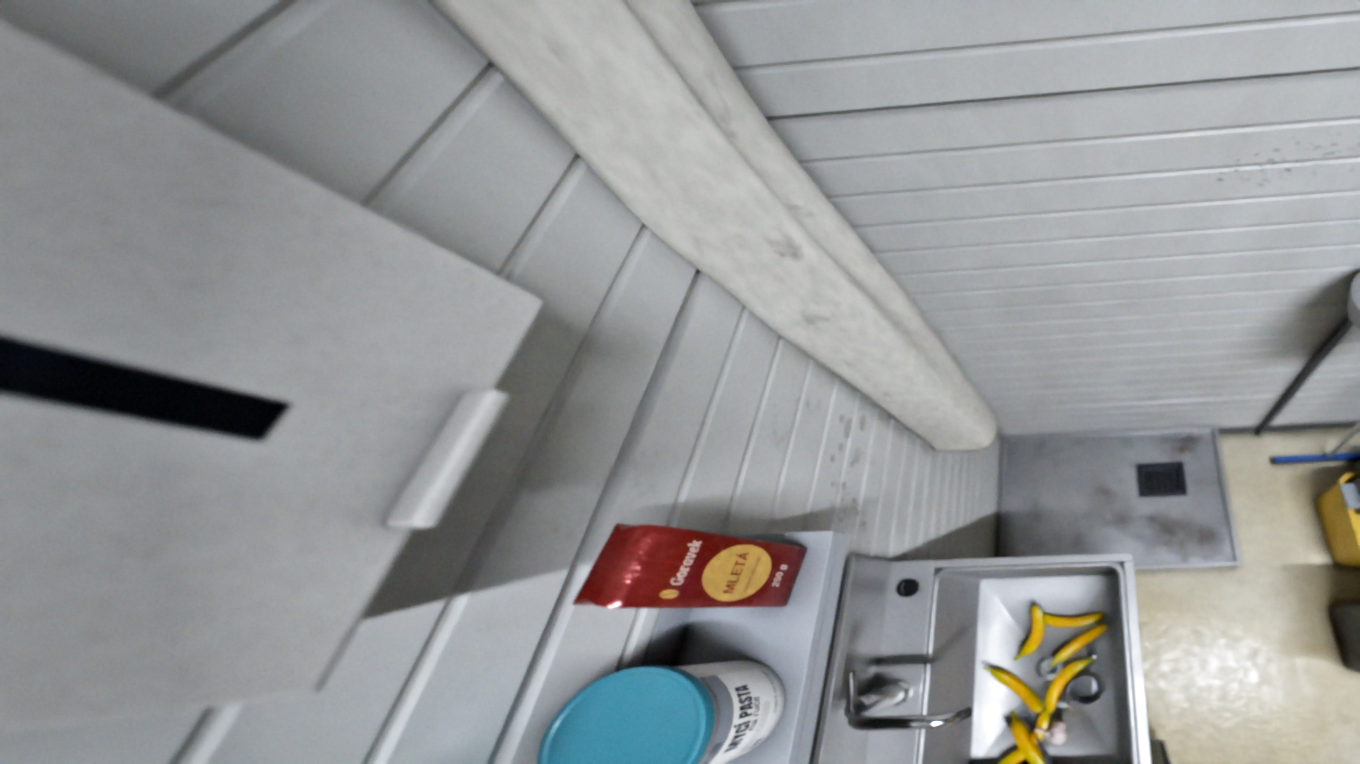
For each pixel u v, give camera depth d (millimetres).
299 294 181
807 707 433
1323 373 1394
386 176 288
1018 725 898
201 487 158
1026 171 710
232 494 164
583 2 326
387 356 201
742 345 560
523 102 360
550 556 356
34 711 132
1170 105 622
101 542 142
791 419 636
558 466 365
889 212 776
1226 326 1135
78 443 140
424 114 306
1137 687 731
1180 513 1671
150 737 206
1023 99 613
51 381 137
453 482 207
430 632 292
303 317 181
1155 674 1525
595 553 387
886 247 851
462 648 305
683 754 328
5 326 132
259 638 167
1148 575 1660
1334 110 636
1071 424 1728
